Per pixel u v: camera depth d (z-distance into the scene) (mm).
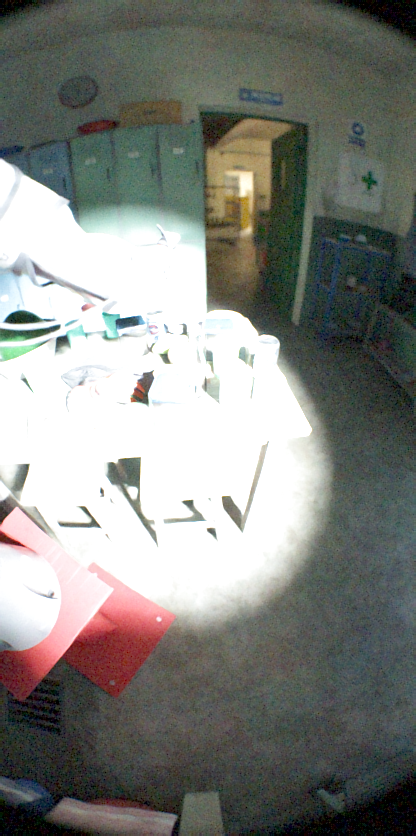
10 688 280
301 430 677
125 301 440
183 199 1502
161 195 1481
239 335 1042
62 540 1088
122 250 410
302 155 1693
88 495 881
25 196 248
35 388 782
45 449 657
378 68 718
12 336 798
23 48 546
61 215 300
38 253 309
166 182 1413
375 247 2033
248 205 8192
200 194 1485
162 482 917
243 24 619
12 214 246
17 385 872
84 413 751
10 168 219
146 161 1301
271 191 2591
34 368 805
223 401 729
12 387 865
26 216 261
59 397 769
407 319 1722
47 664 337
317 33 540
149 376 865
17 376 876
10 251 283
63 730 517
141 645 836
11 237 267
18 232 268
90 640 710
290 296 2691
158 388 636
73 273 352
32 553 483
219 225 5659
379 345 2196
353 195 1637
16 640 333
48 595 436
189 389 629
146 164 1315
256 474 915
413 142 1082
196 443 667
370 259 2167
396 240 1823
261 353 800
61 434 672
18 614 338
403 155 1270
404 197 1512
